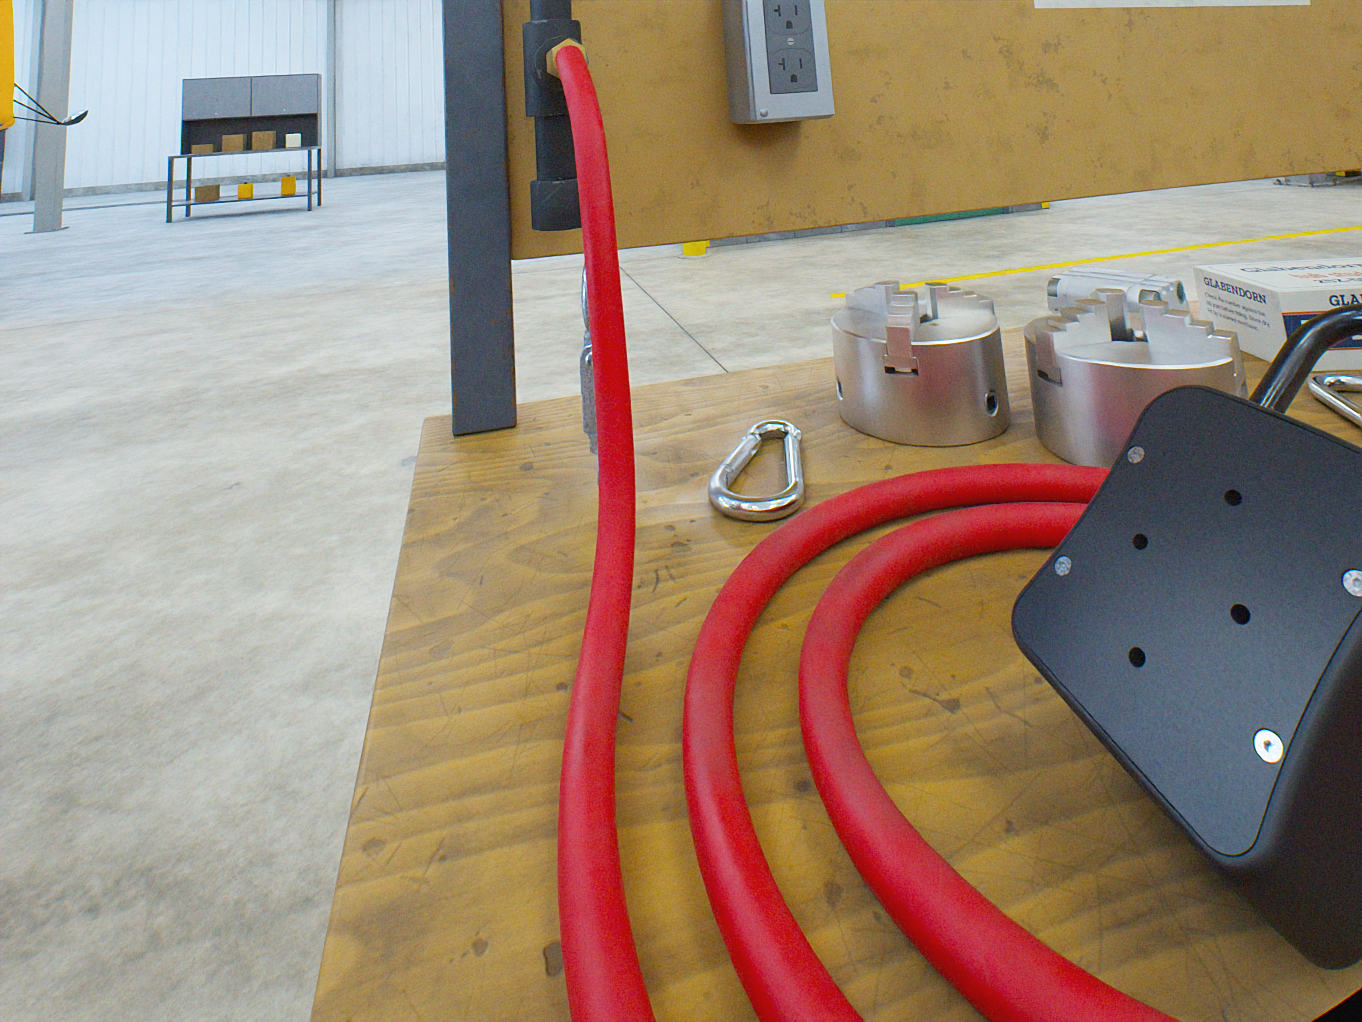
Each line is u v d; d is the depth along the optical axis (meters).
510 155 0.517
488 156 0.499
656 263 5.379
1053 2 0.637
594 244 0.337
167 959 1.023
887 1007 0.166
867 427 0.434
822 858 0.197
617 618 0.267
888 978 0.171
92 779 1.317
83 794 1.289
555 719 0.245
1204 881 0.188
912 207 0.579
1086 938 0.177
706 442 0.439
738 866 0.181
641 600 0.300
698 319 3.856
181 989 0.985
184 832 1.203
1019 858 0.195
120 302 5.171
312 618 1.675
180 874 1.138
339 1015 0.172
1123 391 0.369
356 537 1.987
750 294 4.303
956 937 0.162
